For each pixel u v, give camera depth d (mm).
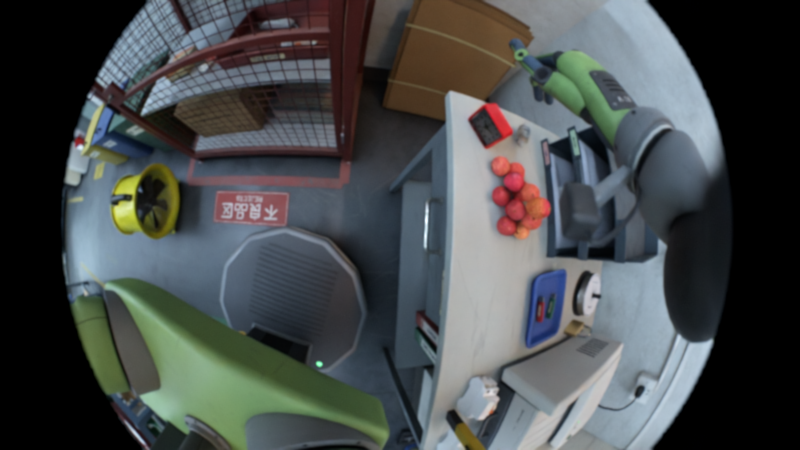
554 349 347
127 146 401
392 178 1061
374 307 1018
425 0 441
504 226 311
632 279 332
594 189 74
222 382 129
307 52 388
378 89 1061
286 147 820
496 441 253
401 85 889
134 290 109
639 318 270
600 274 444
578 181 293
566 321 392
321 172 981
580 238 75
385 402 1003
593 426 237
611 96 68
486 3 431
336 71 376
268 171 917
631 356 248
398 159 1072
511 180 301
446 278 328
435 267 418
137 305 99
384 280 1034
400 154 1076
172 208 689
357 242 1011
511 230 307
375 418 187
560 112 608
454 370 313
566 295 390
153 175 550
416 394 987
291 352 588
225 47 210
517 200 295
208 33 314
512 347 345
